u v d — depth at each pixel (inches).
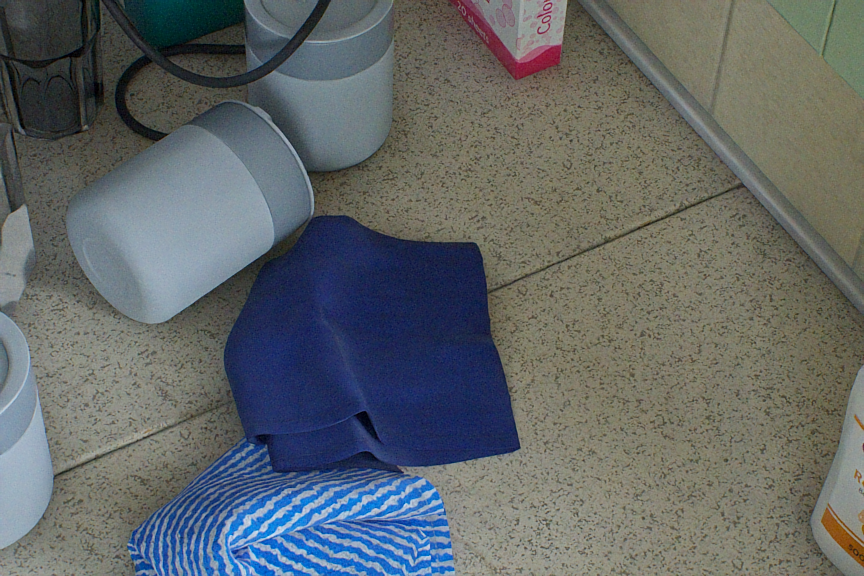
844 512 43.15
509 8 52.33
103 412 46.53
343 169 51.53
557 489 45.61
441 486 45.56
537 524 45.01
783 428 46.89
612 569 44.34
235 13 54.19
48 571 43.83
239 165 46.94
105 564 43.99
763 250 50.29
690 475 45.97
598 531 44.95
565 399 47.20
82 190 46.73
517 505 45.31
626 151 52.25
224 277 47.56
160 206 45.96
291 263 47.81
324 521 42.36
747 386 47.62
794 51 47.91
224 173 46.75
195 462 45.74
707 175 51.82
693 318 48.85
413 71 53.83
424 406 46.58
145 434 46.27
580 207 50.99
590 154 52.15
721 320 48.84
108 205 45.83
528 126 52.70
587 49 54.58
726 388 47.56
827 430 46.89
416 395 46.71
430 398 46.71
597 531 44.94
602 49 54.60
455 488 45.54
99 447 45.92
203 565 41.31
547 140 52.41
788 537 45.01
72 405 46.62
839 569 44.33
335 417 45.10
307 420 45.24
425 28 54.88
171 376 47.24
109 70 53.47
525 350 48.07
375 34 48.25
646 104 53.35
